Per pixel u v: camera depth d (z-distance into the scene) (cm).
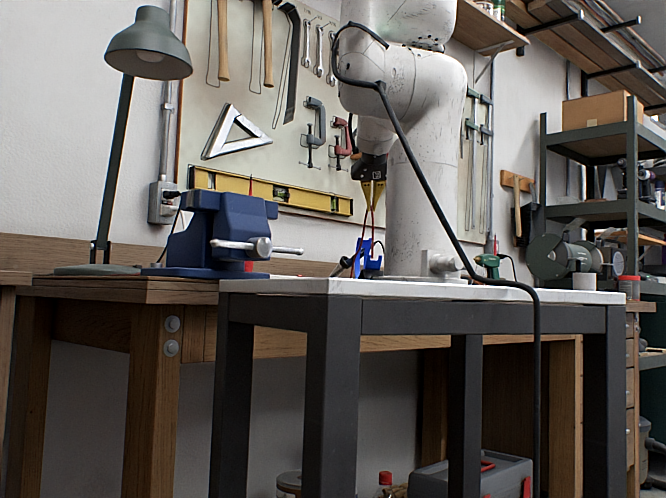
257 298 70.4
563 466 189.9
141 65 114.1
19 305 131.9
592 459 77.1
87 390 141.9
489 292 66.5
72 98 141.8
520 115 300.0
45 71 137.6
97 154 145.6
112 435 145.8
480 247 268.8
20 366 125.1
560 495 189.8
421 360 234.9
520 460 187.9
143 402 89.6
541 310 70.9
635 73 349.0
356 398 56.9
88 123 144.3
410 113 79.7
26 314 125.3
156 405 87.4
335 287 56.4
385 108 78.5
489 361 215.1
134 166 152.3
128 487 90.5
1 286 83.5
